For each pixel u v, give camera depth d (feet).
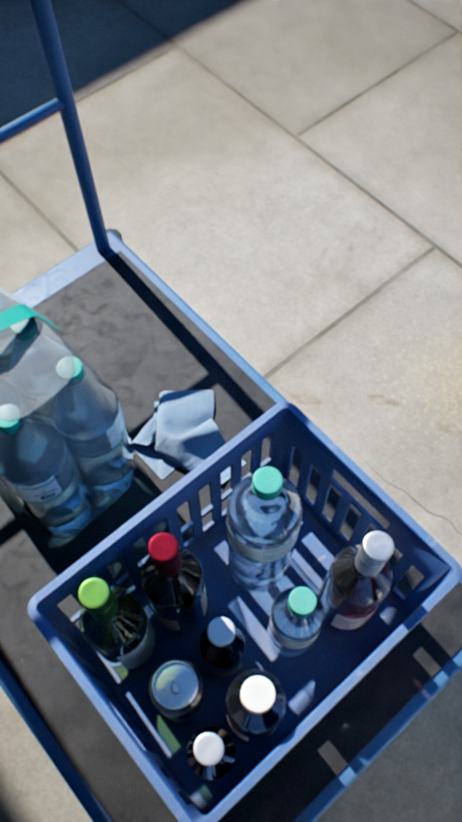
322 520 3.481
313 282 5.037
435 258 5.129
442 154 5.603
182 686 2.824
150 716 3.113
